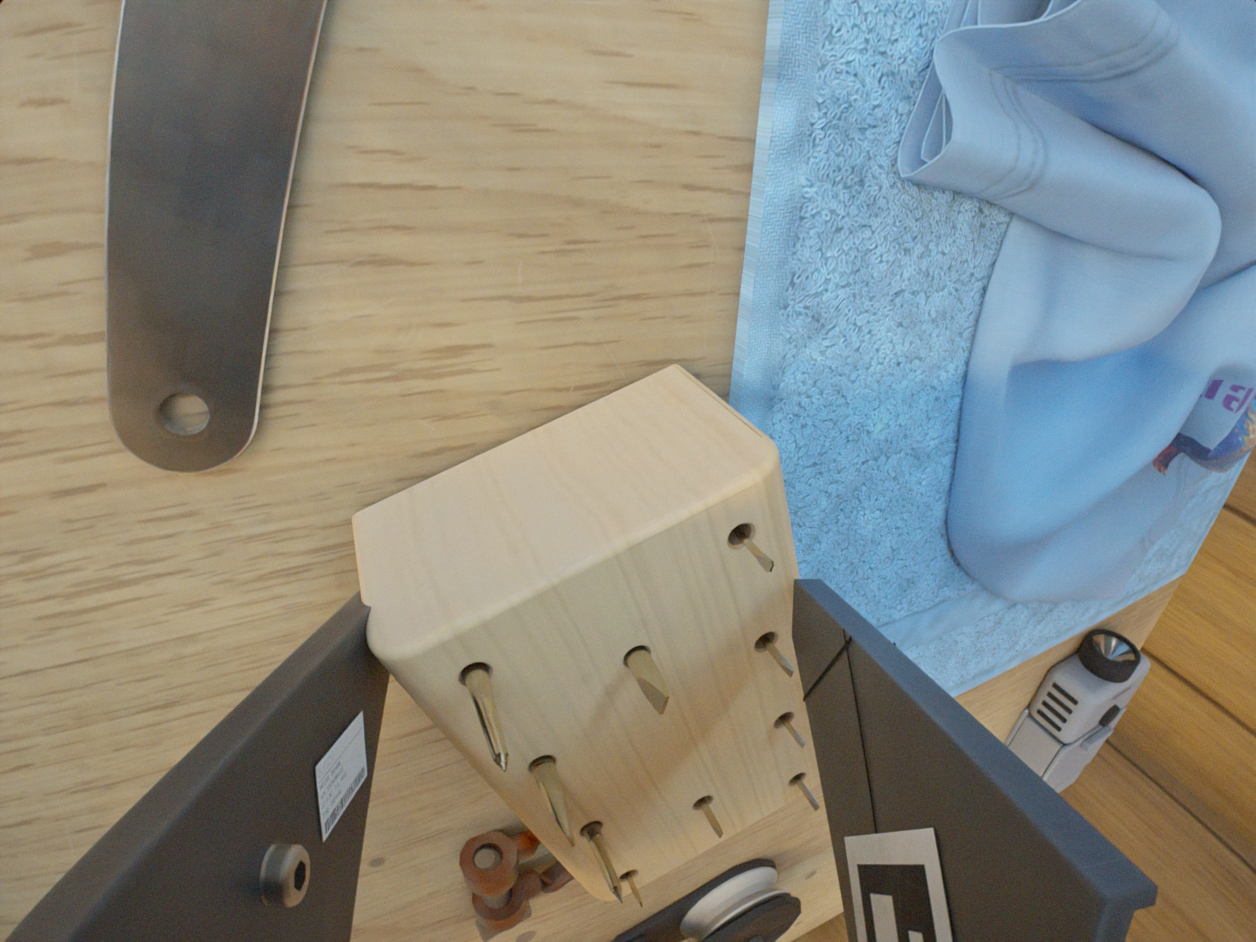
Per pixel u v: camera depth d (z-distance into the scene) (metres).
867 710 0.080
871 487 0.176
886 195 0.130
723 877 0.272
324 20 0.081
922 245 0.141
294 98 0.082
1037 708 0.339
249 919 0.057
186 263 0.085
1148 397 0.180
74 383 0.088
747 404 0.142
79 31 0.069
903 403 0.165
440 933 0.203
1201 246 0.138
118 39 0.069
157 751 0.124
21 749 0.110
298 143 0.087
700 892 0.269
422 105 0.092
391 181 0.095
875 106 0.119
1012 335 0.155
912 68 0.118
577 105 0.101
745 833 0.263
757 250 0.124
